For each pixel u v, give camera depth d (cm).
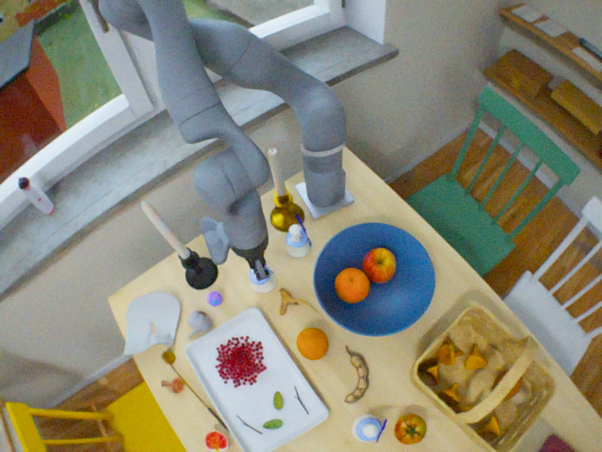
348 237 80.3
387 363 71.1
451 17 113.6
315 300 79.8
